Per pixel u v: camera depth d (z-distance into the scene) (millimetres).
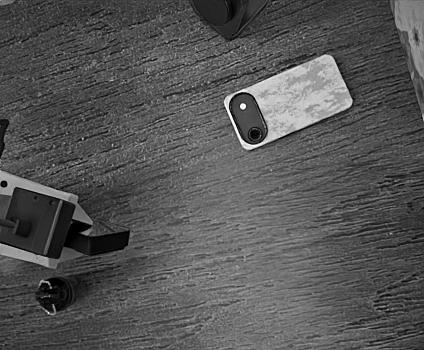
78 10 824
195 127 793
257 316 757
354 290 753
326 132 780
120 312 769
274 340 752
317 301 754
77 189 793
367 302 750
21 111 811
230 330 757
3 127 573
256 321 756
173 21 813
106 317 769
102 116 803
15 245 462
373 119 778
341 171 773
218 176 782
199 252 772
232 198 778
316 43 796
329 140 779
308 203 770
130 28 816
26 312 777
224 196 779
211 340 757
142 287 771
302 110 775
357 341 745
